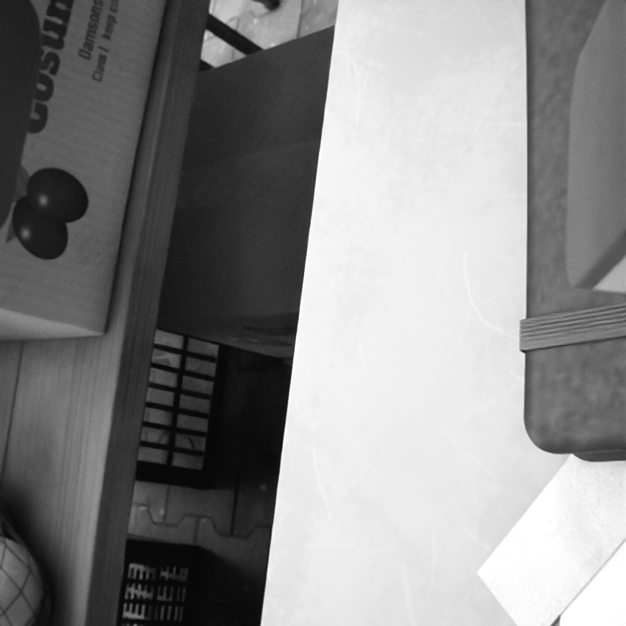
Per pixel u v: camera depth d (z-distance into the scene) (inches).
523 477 6.80
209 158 42.62
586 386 5.95
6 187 3.41
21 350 26.37
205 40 79.33
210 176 42.22
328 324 8.66
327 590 7.95
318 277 8.89
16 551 21.80
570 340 6.07
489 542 6.89
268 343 44.94
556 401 6.09
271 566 8.51
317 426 8.47
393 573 7.48
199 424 68.13
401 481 7.63
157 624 61.94
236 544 62.41
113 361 22.46
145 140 23.67
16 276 21.41
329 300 8.72
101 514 21.68
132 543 61.10
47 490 23.54
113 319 22.87
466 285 7.59
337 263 8.75
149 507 70.45
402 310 8.03
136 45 23.82
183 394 64.65
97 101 23.01
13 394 26.13
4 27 3.19
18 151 3.49
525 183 7.37
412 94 8.51
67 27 22.45
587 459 6.34
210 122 43.24
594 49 3.15
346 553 7.89
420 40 8.58
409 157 8.36
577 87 3.40
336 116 9.21
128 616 68.66
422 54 8.52
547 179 6.52
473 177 7.77
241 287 38.81
